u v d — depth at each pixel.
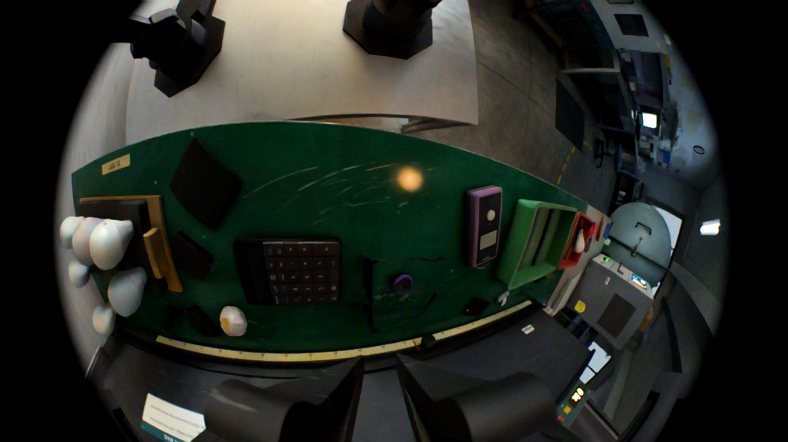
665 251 0.502
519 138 1.215
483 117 1.055
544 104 1.175
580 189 1.931
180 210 0.157
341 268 0.275
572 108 1.321
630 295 0.531
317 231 0.242
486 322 0.462
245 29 0.168
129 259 0.103
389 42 0.282
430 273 0.338
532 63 0.976
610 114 1.330
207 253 0.189
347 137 0.210
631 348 2.013
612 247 1.080
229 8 0.113
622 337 0.507
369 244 0.275
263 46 0.209
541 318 0.492
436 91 0.367
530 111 1.155
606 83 1.065
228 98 0.231
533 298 0.578
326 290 0.267
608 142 1.947
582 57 0.772
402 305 0.347
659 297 1.565
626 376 1.384
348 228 0.255
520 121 1.159
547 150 1.381
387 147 0.231
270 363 0.268
